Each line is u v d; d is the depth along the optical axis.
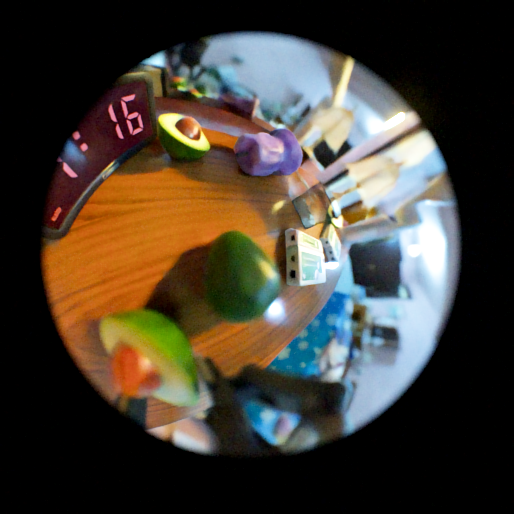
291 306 0.141
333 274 0.252
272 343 0.110
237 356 0.085
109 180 0.052
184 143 0.070
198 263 0.094
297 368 0.386
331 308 0.792
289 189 0.221
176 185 0.096
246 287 0.057
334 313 0.709
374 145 0.202
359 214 0.938
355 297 2.127
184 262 0.087
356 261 3.196
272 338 0.112
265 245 0.141
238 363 0.082
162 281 0.073
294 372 0.366
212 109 0.117
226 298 0.056
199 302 0.085
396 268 1.766
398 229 0.176
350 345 0.677
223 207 0.122
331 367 0.375
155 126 0.067
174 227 0.088
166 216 0.086
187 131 0.069
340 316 0.655
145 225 0.073
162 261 0.077
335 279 0.256
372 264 2.605
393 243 1.885
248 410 0.199
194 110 0.107
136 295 0.057
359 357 0.914
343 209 1.109
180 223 0.092
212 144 0.138
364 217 0.891
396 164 0.110
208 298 0.063
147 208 0.076
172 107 0.084
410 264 1.378
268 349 0.104
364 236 0.295
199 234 0.100
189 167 0.108
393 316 1.079
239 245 0.075
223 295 0.056
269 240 0.147
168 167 0.093
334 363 0.331
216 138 0.147
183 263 0.086
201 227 0.103
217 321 0.088
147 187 0.078
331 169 0.402
